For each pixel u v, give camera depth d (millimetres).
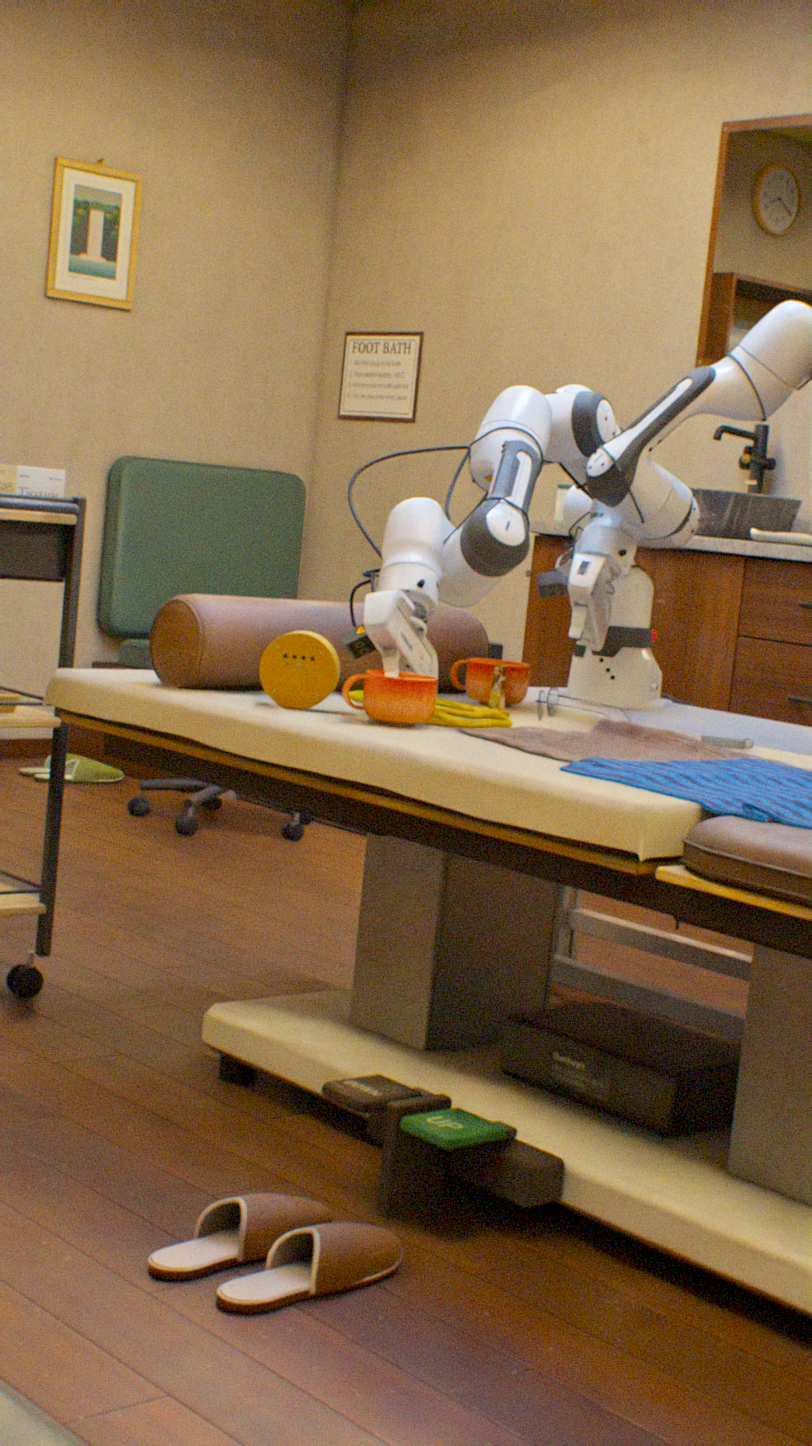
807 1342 2227
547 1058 2714
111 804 5399
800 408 5182
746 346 3051
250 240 6377
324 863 4839
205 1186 2535
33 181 5846
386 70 6385
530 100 5908
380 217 6405
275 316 6483
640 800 2294
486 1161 2463
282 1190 2548
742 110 5323
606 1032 2733
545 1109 2644
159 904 4189
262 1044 2901
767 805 2276
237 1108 2866
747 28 5311
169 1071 3013
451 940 2865
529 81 5911
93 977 3529
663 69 5527
